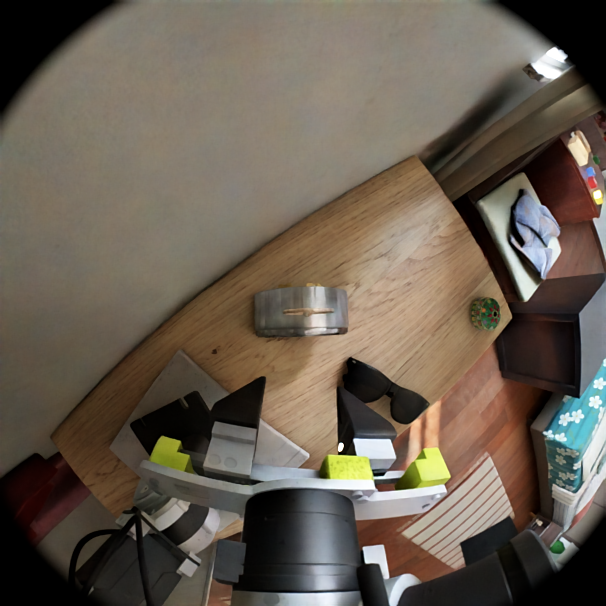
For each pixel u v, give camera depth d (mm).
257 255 331
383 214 350
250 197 178
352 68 91
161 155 81
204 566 495
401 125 205
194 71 53
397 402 326
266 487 96
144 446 291
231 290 327
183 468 107
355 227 345
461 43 83
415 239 355
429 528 1173
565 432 849
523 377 994
